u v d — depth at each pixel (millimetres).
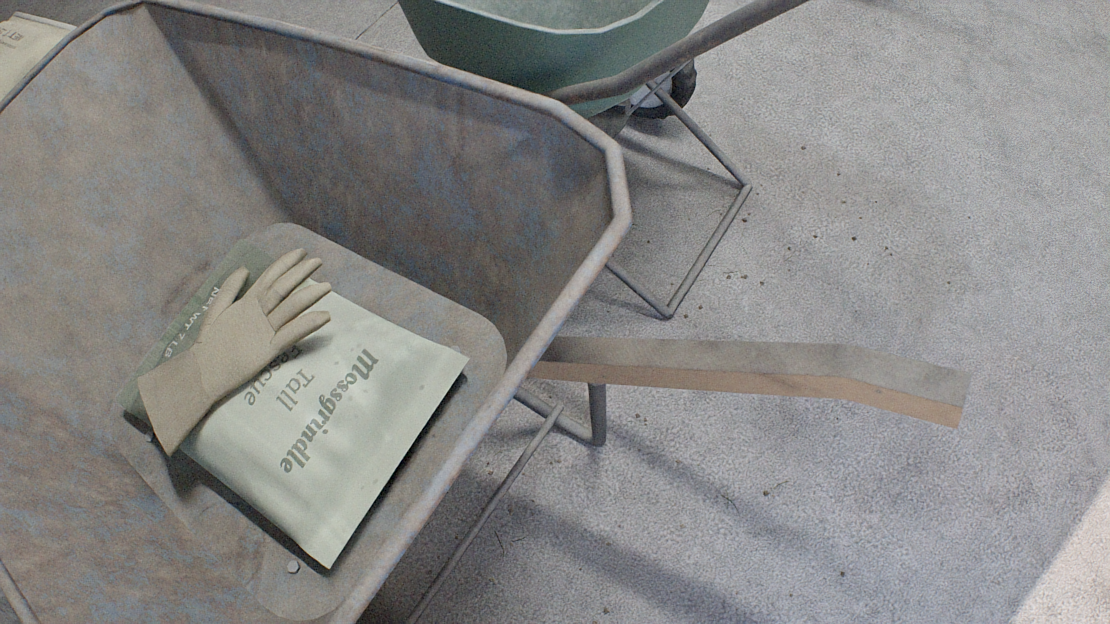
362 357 758
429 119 721
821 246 1268
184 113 906
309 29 737
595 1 1126
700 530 1053
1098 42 1477
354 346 764
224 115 903
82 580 550
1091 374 1083
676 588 1015
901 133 1379
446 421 792
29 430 705
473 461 1145
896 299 1200
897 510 1027
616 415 1157
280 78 802
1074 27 1508
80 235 845
